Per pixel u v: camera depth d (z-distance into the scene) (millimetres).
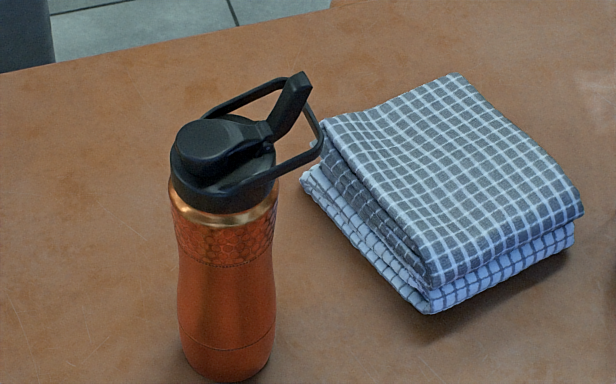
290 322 1287
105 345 1271
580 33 1490
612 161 1396
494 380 1257
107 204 1358
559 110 1431
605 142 1409
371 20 1496
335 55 1468
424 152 1314
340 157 1307
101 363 1260
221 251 1120
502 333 1284
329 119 1315
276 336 1279
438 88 1363
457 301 1279
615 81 1454
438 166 1300
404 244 1270
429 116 1341
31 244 1330
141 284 1308
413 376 1258
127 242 1333
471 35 1486
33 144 1397
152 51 1467
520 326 1289
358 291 1307
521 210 1276
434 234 1250
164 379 1252
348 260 1326
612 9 1510
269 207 1110
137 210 1354
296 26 1490
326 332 1282
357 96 1438
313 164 1388
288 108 1079
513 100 1438
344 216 1331
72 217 1348
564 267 1325
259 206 1105
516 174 1295
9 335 1275
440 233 1253
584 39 1486
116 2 2575
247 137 1086
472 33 1488
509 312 1297
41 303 1294
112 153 1392
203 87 1441
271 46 1474
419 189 1283
